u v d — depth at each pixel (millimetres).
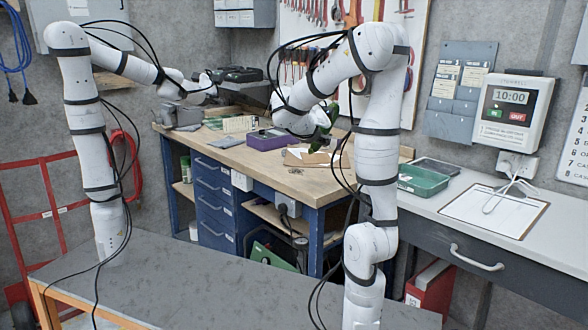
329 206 1374
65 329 1920
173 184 2377
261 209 1768
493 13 1289
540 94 1142
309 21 1837
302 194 1324
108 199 1177
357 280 829
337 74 757
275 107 947
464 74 1384
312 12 1807
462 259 1066
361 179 785
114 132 2150
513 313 1486
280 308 1053
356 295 855
